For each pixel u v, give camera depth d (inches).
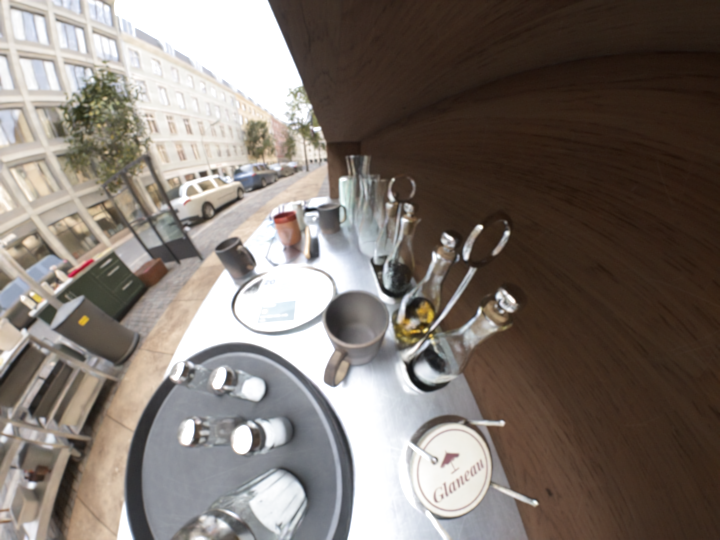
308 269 14.63
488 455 3.23
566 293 2.39
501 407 4.03
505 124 3.08
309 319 10.23
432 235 9.94
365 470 3.85
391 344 9.10
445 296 9.10
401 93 5.46
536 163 2.64
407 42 1.98
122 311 34.97
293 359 8.21
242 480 2.70
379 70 3.58
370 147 21.36
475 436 4.08
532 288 3.55
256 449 2.66
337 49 2.40
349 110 8.57
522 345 3.76
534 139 2.40
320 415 5.73
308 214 24.64
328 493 2.93
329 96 5.99
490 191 4.78
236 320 9.45
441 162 7.33
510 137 3.13
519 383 3.54
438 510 1.98
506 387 4.08
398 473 3.65
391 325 9.31
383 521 2.03
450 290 8.55
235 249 12.37
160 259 61.91
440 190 8.13
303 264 15.62
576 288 2.10
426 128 7.58
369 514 2.31
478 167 5.01
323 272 14.04
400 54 2.55
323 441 4.75
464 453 3.62
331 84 4.67
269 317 10.27
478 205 5.61
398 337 9.31
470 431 4.32
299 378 6.94
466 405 5.64
